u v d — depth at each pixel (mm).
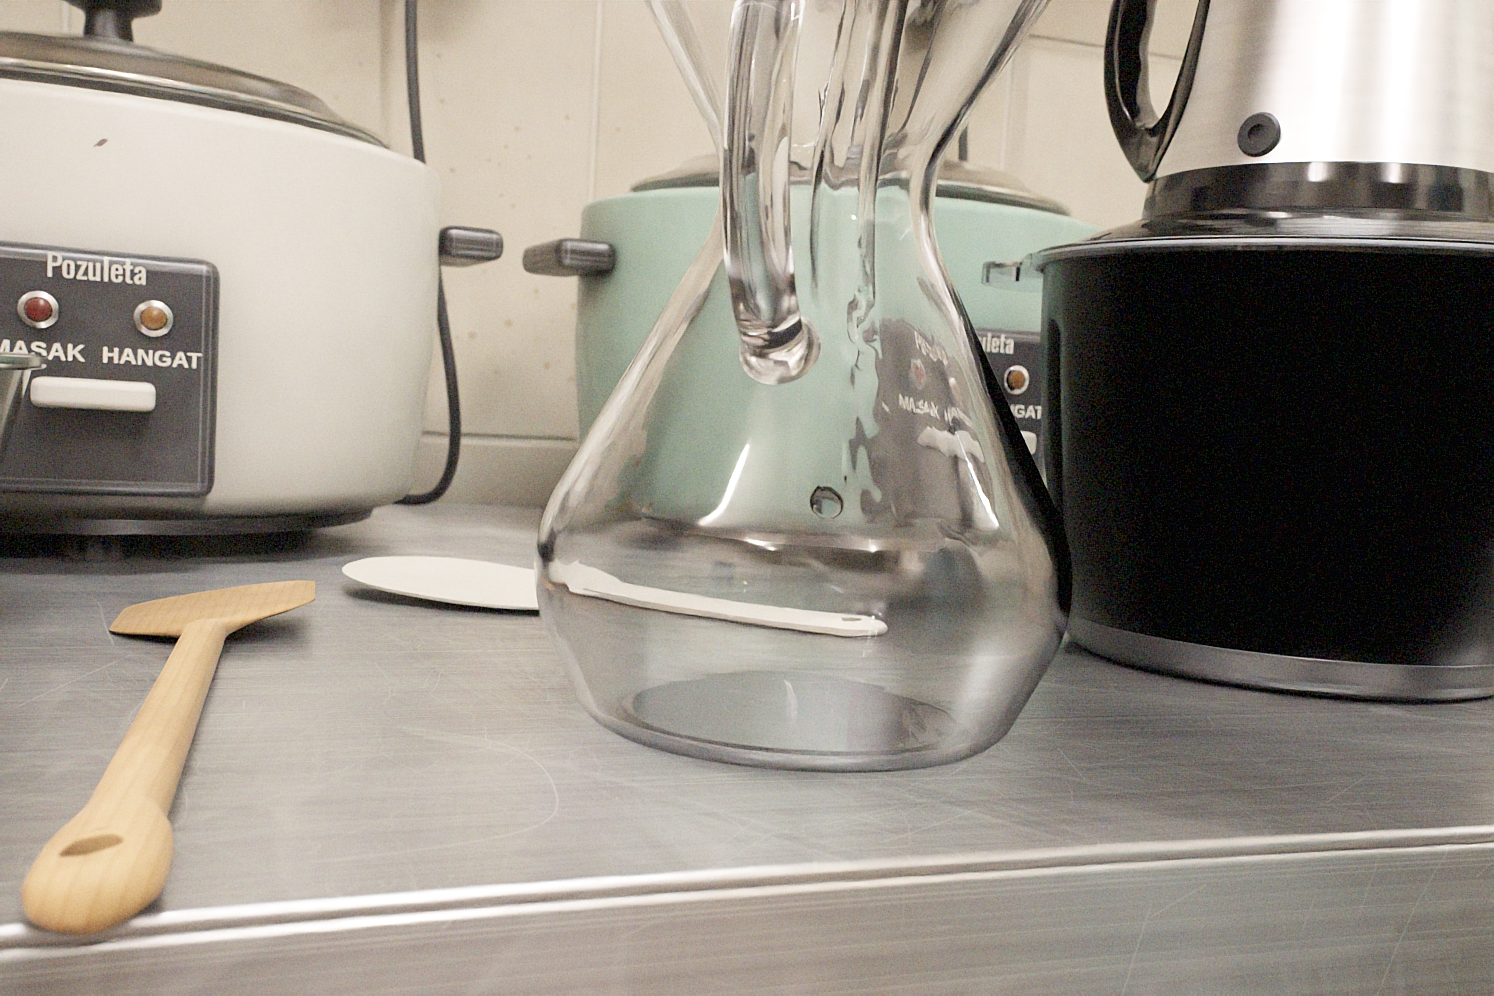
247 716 362
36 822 276
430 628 496
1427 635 466
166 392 559
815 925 277
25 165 548
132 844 231
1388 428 448
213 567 605
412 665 434
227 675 406
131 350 553
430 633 486
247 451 597
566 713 384
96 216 556
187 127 567
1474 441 451
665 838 286
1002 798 330
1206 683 486
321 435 622
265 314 592
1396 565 458
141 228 562
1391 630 463
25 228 550
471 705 387
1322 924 322
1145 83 572
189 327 559
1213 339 460
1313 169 476
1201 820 324
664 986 267
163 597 526
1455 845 334
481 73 946
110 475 555
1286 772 373
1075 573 523
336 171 610
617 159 984
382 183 634
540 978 259
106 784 264
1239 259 455
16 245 539
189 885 247
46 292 542
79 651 427
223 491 595
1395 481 452
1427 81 475
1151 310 473
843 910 279
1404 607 461
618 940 263
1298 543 460
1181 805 335
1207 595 476
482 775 322
